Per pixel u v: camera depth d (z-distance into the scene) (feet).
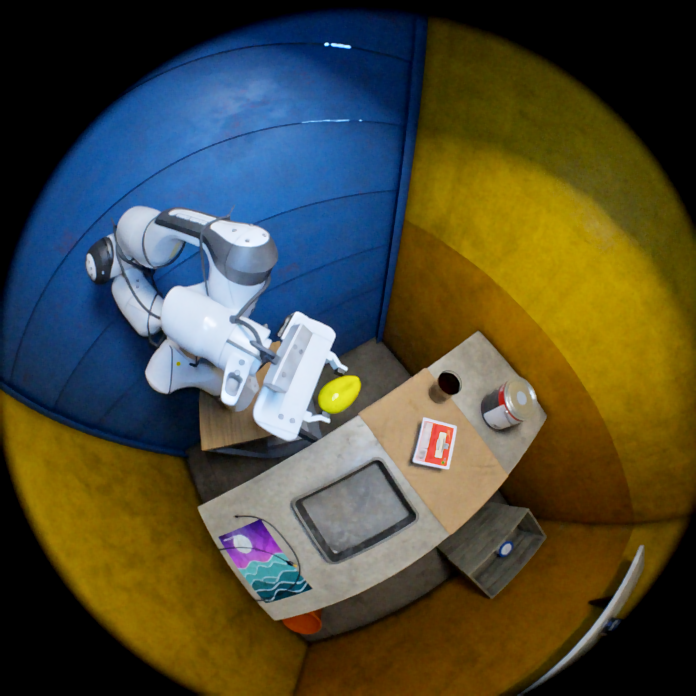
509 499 3.701
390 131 1.321
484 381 2.333
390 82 0.634
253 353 0.811
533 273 1.536
